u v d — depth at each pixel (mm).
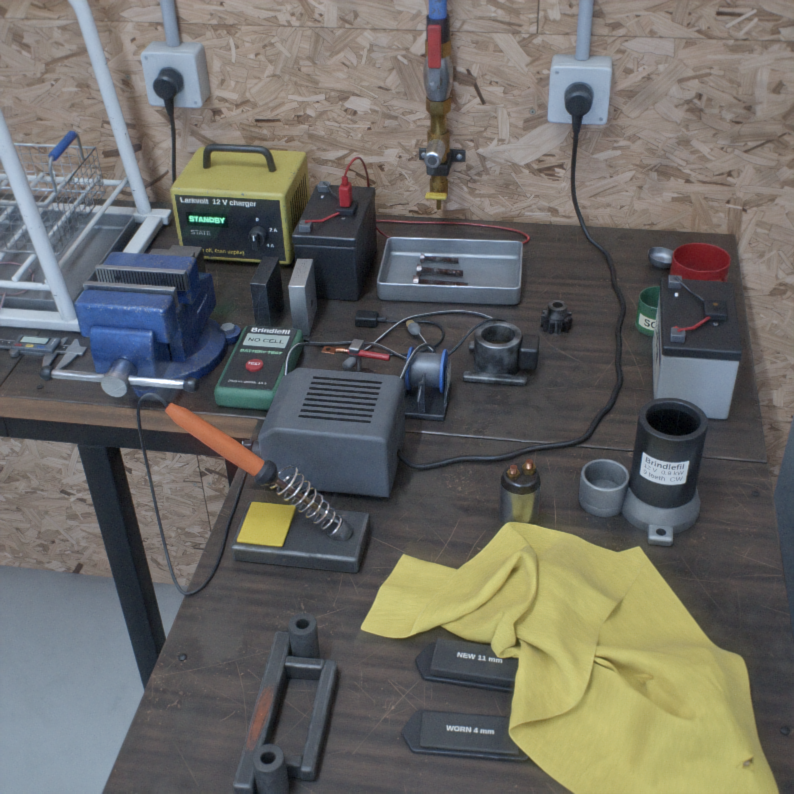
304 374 1259
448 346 1457
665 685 970
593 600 1073
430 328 1491
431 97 1574
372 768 962
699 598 1102
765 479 1236
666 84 1562
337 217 1532
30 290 1594
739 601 1098
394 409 1214
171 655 1067
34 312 1517
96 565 2439
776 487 1974
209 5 1605
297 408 1210
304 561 1143
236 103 1694
